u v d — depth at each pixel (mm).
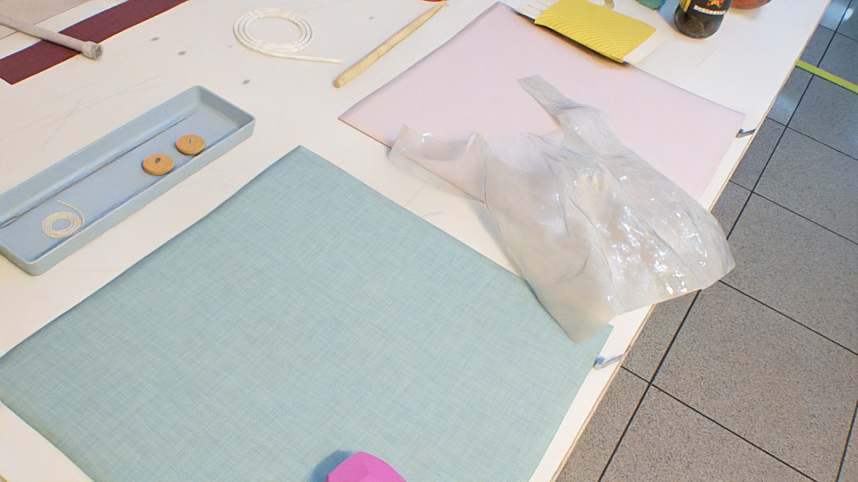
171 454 600
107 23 979
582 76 1074
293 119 910
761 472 1682
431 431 649
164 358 657
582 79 1069
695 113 1042
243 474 598
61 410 610
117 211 737
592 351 732
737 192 2361
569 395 694
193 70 943
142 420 615
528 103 1008
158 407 625
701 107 1055
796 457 1724
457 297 756
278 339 689
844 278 2167
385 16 1103
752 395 1826
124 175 796
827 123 2721
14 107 846
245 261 745
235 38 1004
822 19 3297
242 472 599
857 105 2843
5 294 678
